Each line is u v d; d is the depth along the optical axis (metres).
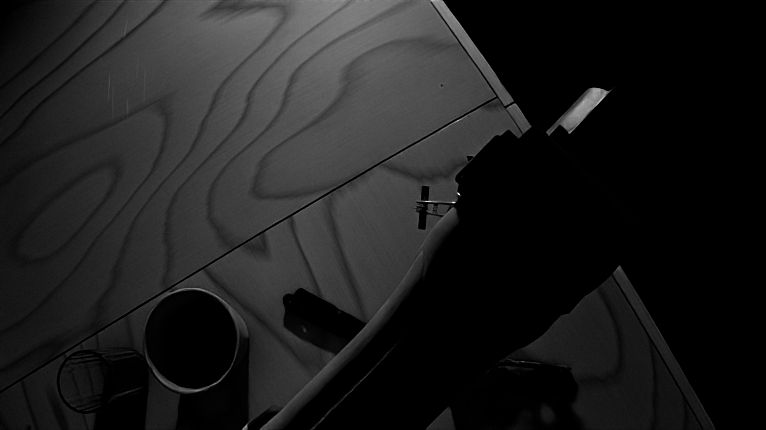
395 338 0.206
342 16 0.681
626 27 1.784
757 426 1.558
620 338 0.619
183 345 0.587
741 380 1.583
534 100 1.723
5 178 0.633
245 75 0.664
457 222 0.216
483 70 0.673
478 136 0.657
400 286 0.215
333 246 0.630
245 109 0.656
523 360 0.612
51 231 0.623
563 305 0.210
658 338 0.620
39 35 0.669
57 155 0.640
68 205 0.630
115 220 0.628
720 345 1.601
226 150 0.646
